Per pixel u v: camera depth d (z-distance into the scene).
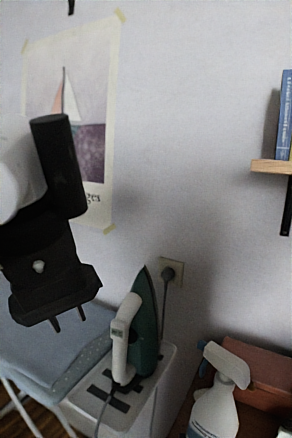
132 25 0.662
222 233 0.637
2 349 0.584
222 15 0.544
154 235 0.738
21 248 0.213
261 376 0.474
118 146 0.750
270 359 0.523
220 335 0.683
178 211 0.687
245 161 0.582
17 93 0.949
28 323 0.280
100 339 0.667
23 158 0.183
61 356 0.589
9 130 0.190
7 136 0.180
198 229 0.667
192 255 0.688
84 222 0.869
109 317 0.766
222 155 0.606
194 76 0.606
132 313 0.483
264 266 0.597
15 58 0.929
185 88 0.623
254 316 0.627
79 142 0.822
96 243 0.858
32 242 0.215
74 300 0.300
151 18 0.632
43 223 0.217
